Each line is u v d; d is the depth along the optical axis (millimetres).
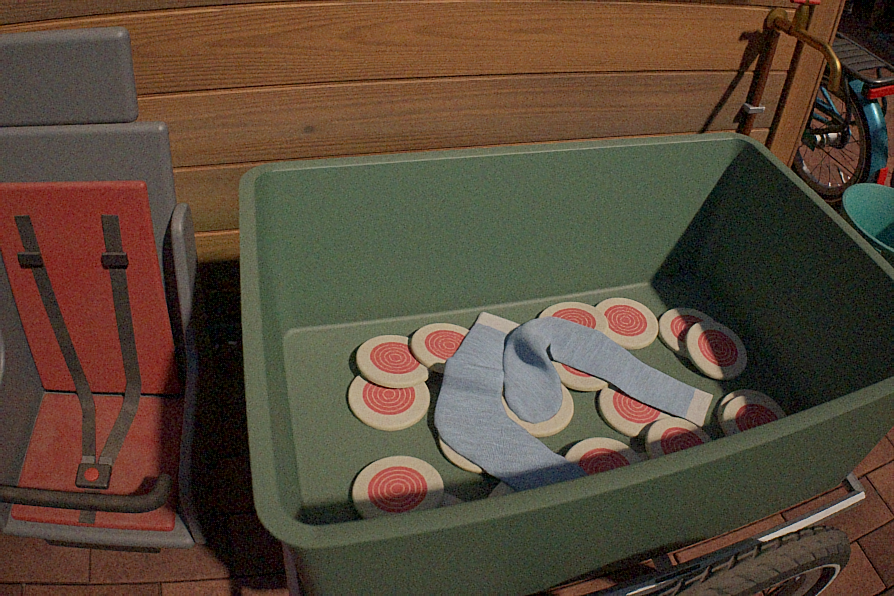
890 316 684
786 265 865
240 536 856
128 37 769
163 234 873
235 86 925
